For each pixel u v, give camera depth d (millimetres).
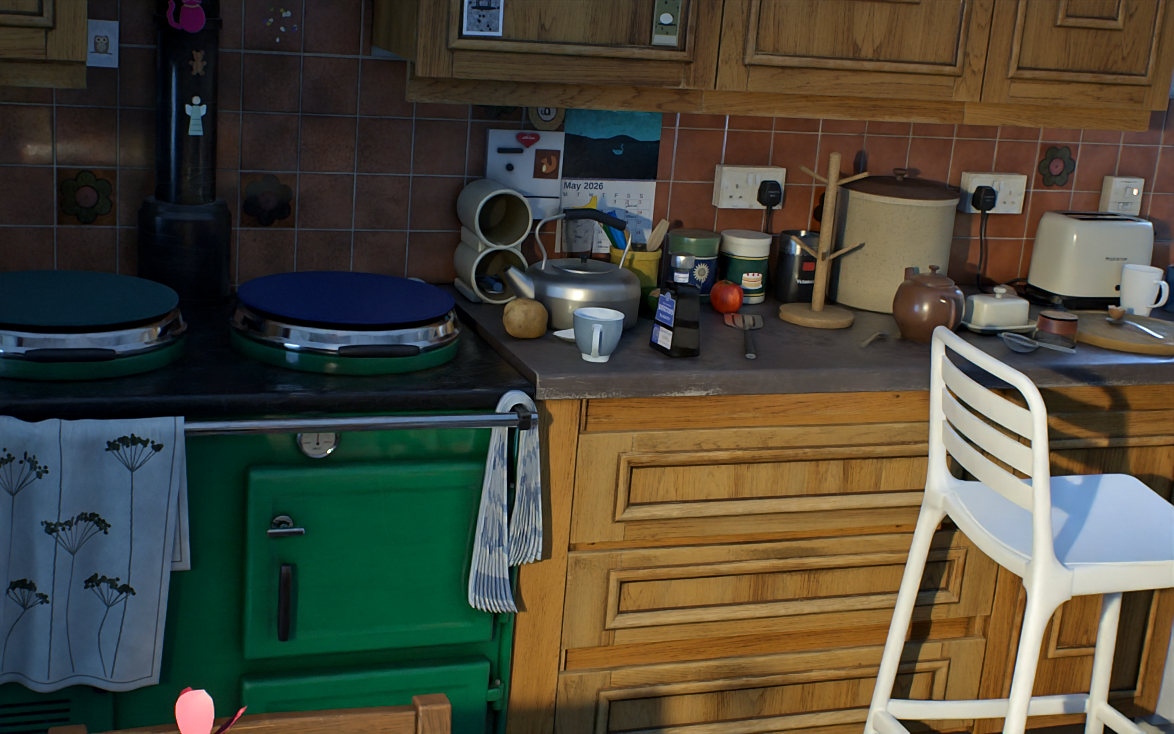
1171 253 3923
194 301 3028
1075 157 3753
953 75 3195
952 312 3080
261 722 1612
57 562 2424
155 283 2812
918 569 2916
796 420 3002
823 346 3075
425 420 2587
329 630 2697
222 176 3114
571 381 2752
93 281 2789
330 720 1636
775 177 3469
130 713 2654
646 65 2976
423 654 2804
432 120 3222
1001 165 3693
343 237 3227
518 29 2877
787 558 3029
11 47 2606
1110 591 2542
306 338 2673
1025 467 2502
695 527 2944
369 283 2936
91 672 2522
